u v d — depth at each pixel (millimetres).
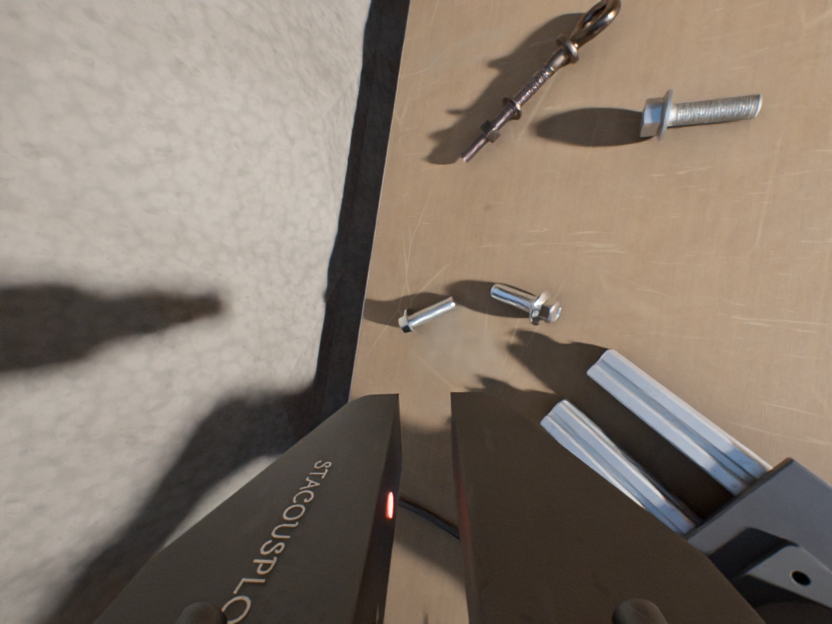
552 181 247
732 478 166
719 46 198
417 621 285
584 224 232
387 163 345
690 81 204
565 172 242
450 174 300
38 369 242
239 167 319
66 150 238
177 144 279
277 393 364
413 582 290
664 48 213
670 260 203
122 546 298
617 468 193
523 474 69
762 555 154
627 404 193
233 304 335
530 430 84
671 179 206
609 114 229
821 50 174
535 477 68
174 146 278
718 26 199
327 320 436
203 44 283
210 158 299
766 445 174
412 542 293
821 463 163
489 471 70
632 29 225
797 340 171
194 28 278
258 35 310
